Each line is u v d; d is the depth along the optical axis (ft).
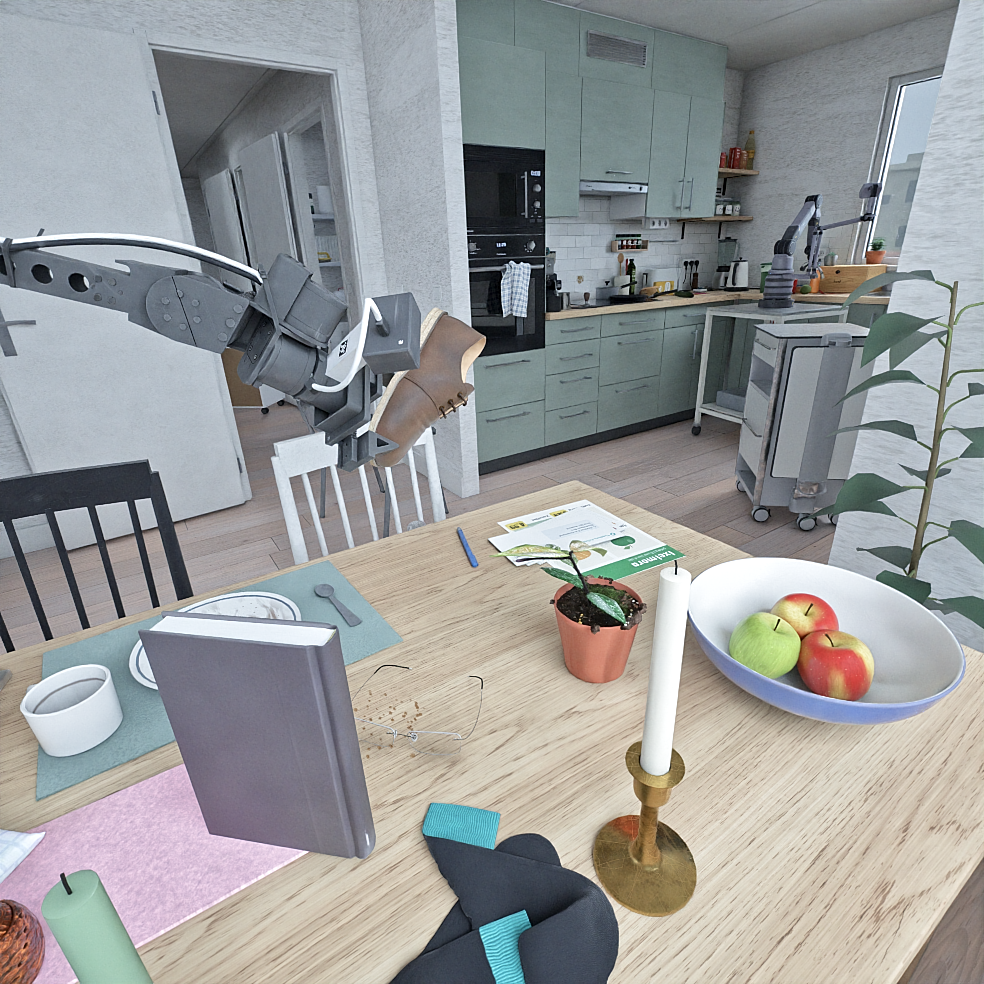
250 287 19.313
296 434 14.445
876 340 2.903
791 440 7.938
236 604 2.683
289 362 1.760
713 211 13.342
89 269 1.584
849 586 2.295
